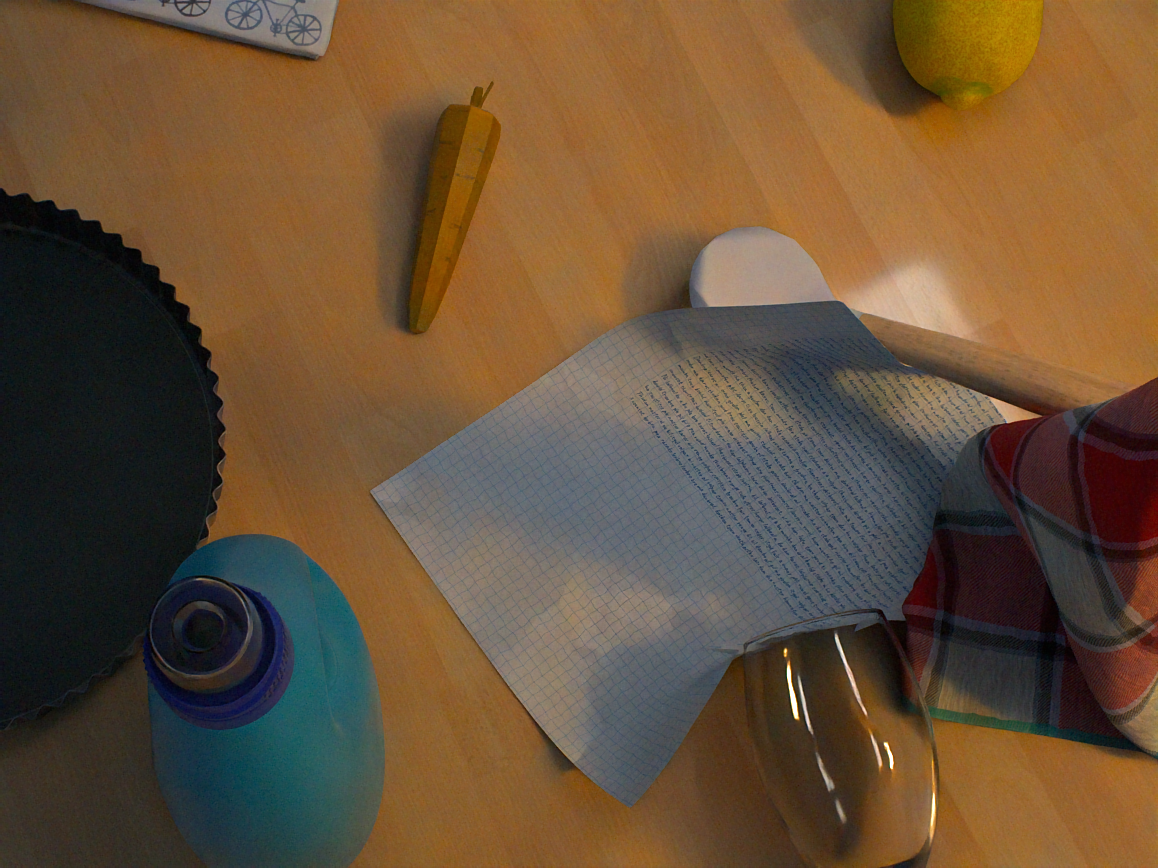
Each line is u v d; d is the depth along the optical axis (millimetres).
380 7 1076
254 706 710
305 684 743
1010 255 1036
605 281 1029
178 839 940
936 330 1023
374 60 1066
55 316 1018
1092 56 1072
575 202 1042
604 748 945
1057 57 1072
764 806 948
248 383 1010
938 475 998
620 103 1060
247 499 991
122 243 1000
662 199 1043
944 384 1008
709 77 1065
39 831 940
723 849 941
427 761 952
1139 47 1074
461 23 1074
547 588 978
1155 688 919
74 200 1039
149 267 999
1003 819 947
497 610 974
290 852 786
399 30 1072
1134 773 954
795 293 993
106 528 984
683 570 982
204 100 1058
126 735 954
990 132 1057
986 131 1058
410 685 963
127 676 963
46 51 1066
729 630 973
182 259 1030
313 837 787
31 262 1027
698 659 968
